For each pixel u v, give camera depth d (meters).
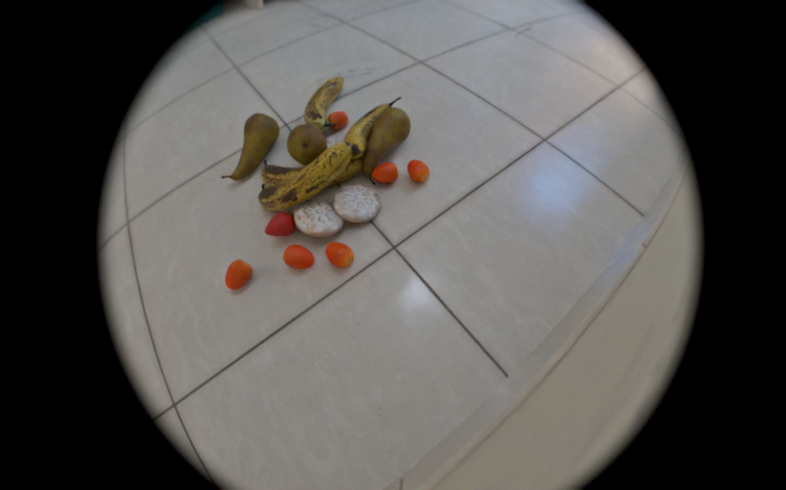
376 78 0.565
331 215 0.367
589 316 0.243
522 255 0.357
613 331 0.184
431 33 0.669
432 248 0.366
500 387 0.272
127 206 0.426
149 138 0.518
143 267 0.365
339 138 0.451
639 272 0.235
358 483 0.243
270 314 0.329
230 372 0.296
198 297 0.342
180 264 0.366
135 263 0.369
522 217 0.385
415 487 0.189
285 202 0.358
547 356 0.239
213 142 0.490
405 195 0.410
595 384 0.145
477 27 0.687
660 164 0.435
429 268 0.352
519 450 0.147
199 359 0.303
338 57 0.619
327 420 0.273
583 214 0.385
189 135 0.507
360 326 0.320
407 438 0.263
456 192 0.410
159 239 0.388
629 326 0.168
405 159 0.446
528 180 0.418
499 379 0.287
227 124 0.514
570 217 0.383
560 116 0.493
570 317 0.287
